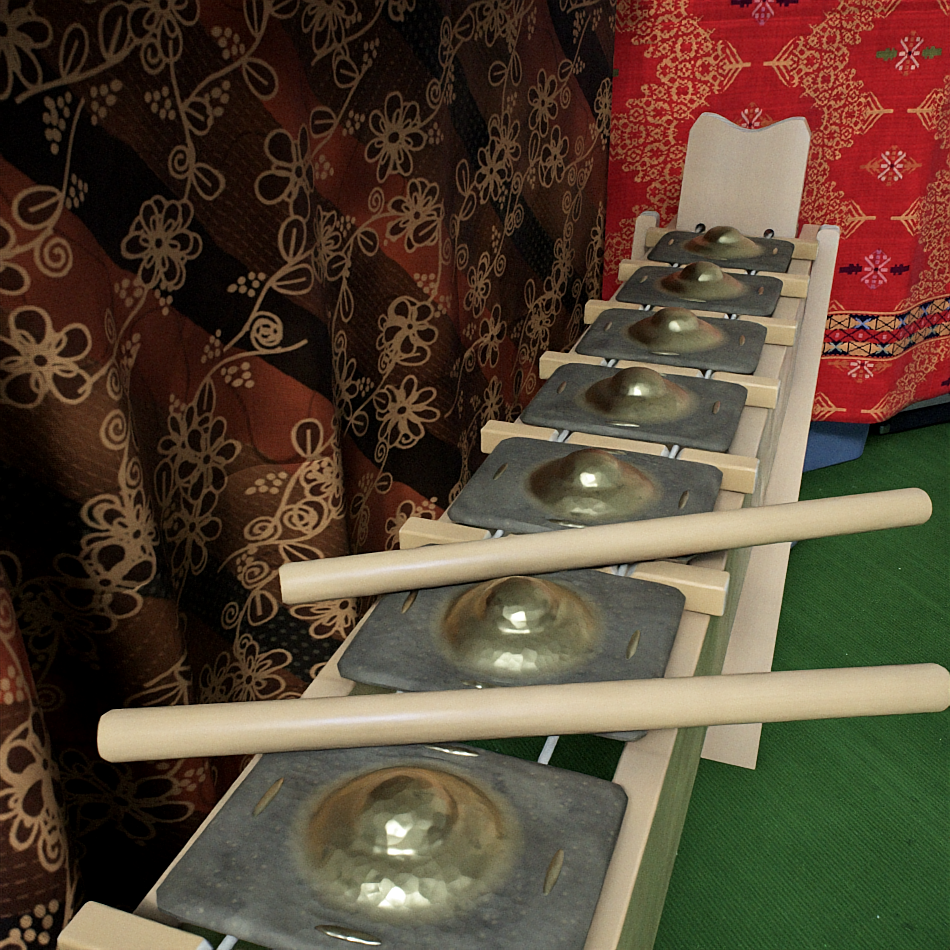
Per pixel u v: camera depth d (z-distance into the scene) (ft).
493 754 1.273
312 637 2.525
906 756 3.521
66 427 1.736
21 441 1.745
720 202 3.377
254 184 2.074
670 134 3.948
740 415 2.123
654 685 1.294
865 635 4.113
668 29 3.766
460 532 1.720
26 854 1.377
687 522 1.612
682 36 3.795
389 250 2.547
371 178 2.415
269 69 2.008
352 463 2.606
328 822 1.138
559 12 2.931
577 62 3.086
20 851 1.373
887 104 4.314
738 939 2.897
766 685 1.299
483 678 1.400
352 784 1.192
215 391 2.178
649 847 1.257
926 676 1.316
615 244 4.070
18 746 1.384
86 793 2.123
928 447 5.556
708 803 3.341
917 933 2.909
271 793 1.200
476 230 2.817
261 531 2.392
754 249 3.100
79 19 1.641
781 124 3.304
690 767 1.688
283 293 2.187
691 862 3.133
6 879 1.361
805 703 1.296
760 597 3.426
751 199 3.347
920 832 3.229
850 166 4.383
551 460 1.924
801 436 3.351
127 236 1.860
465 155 2.690
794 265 3.201
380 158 2.421
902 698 1.306
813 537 1.656
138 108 1.798
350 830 1.121
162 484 2.081
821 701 1.297
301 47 2.082
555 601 1.473
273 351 2.227
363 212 2.424
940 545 4.694
